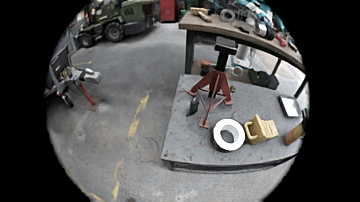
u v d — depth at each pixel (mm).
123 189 634
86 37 2291
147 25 2337
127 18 2028
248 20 911
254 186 597
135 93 1267
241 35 443
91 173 667
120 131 968
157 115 1085
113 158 799
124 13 1926
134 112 1104
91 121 1017
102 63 1767
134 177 715
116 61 1760
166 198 618
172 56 1776
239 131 371
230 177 700
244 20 3123
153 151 865
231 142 394
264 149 355
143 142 912
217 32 467
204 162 352
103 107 1139
